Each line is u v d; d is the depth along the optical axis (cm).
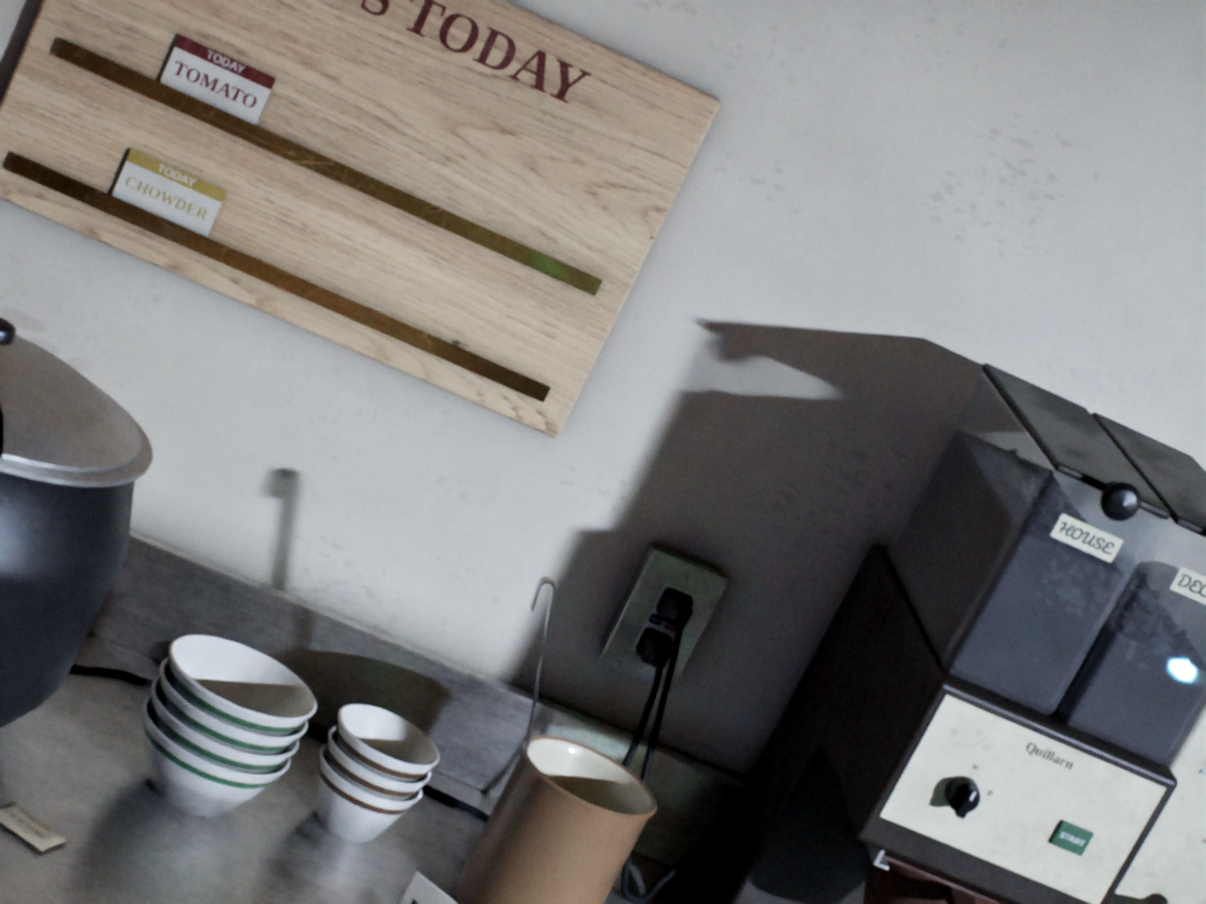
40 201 250.9
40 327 256.9
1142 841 238.9
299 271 254.8
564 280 255.8
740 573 270.0
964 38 253.8
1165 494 237.1
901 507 268.8
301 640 265.4
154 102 248.7
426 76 249.6
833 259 260.0
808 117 255.3
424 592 268.4
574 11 250.5
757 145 255.8
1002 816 236.9
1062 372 265.3
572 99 251.2
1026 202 259.4
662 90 251.5
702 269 259.4
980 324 263.1
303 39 247.7
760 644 272.6
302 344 259.2
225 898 227.5
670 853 275.7
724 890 265.0
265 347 259.0
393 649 266.4
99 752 241.5
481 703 268.9
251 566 266.2
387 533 266.1
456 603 269.0
